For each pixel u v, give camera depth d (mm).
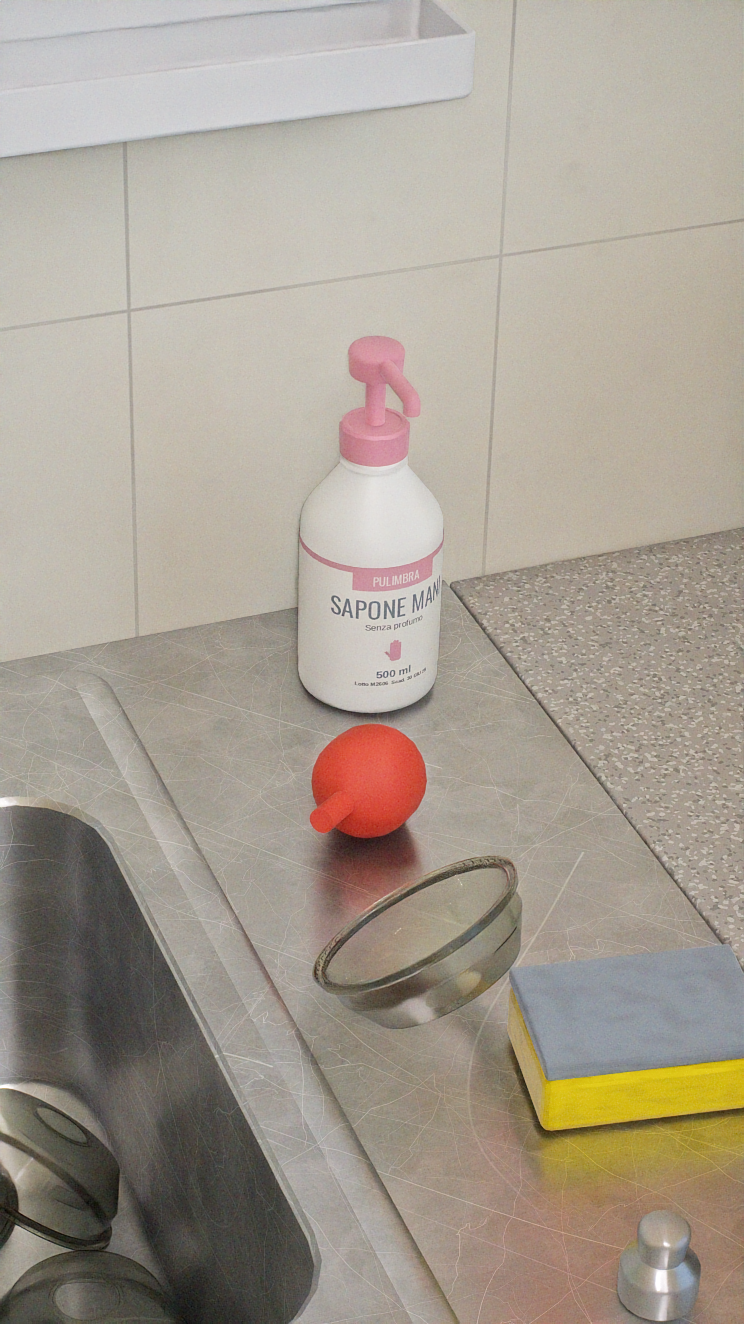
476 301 1450
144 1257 1339
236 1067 1198
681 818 1359
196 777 1377
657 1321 1086
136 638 1479
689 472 1563
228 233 1375
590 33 1390
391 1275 1099
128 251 1360
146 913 1287
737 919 1295
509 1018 1212
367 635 1395
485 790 1374
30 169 1318
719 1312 1091
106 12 1274
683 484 1566
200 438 1433
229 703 1431
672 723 1426
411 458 1488
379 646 1399
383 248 1412
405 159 1389
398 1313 1083
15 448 1395
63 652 1466
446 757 1396
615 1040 1166
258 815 1352
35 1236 1349
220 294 1392
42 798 1356
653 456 1548
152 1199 1336
